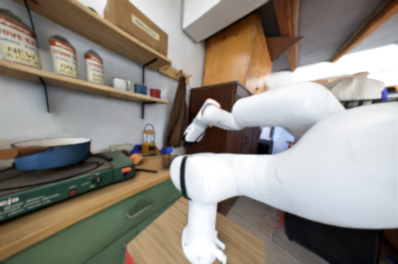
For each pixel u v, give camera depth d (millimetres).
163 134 1200
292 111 197
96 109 772
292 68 3155
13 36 471
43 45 618
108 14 672
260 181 176
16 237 301
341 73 3069
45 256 340
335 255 1017
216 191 191
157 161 752
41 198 354
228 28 1315
